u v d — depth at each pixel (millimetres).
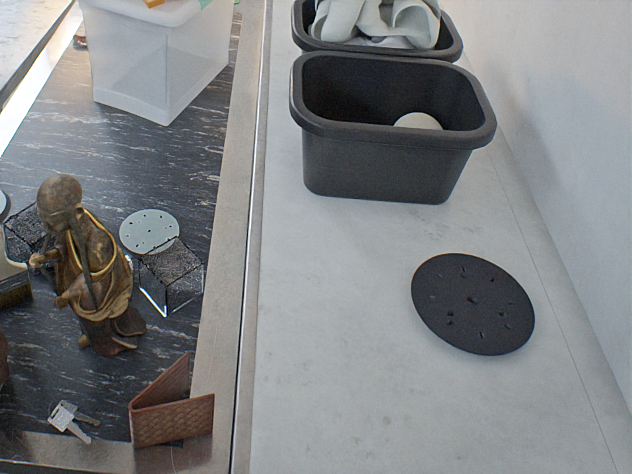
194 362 945
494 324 601
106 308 870
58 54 1693
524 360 579
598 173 636
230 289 1071
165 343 970
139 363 936
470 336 589
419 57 827
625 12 613
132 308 1001
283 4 1216
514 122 862
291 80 751
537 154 782
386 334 598
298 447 498
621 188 592
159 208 1225
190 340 978
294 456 491
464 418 527
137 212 1196
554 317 624
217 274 1097
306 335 592
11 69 1754
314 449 497
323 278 653
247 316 604
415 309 625
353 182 739
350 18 838
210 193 1272
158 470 803
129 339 960
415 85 819
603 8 655
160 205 1232
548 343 597
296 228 712
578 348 593
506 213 754
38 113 1459
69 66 1644
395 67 811
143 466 806
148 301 1036
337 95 829
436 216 743
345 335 594
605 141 629
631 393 538
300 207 742
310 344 583
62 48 1722
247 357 566
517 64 869
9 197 1218
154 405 840
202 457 822
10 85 1729
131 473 797
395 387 550
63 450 815
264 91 949
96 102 1515
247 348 574
